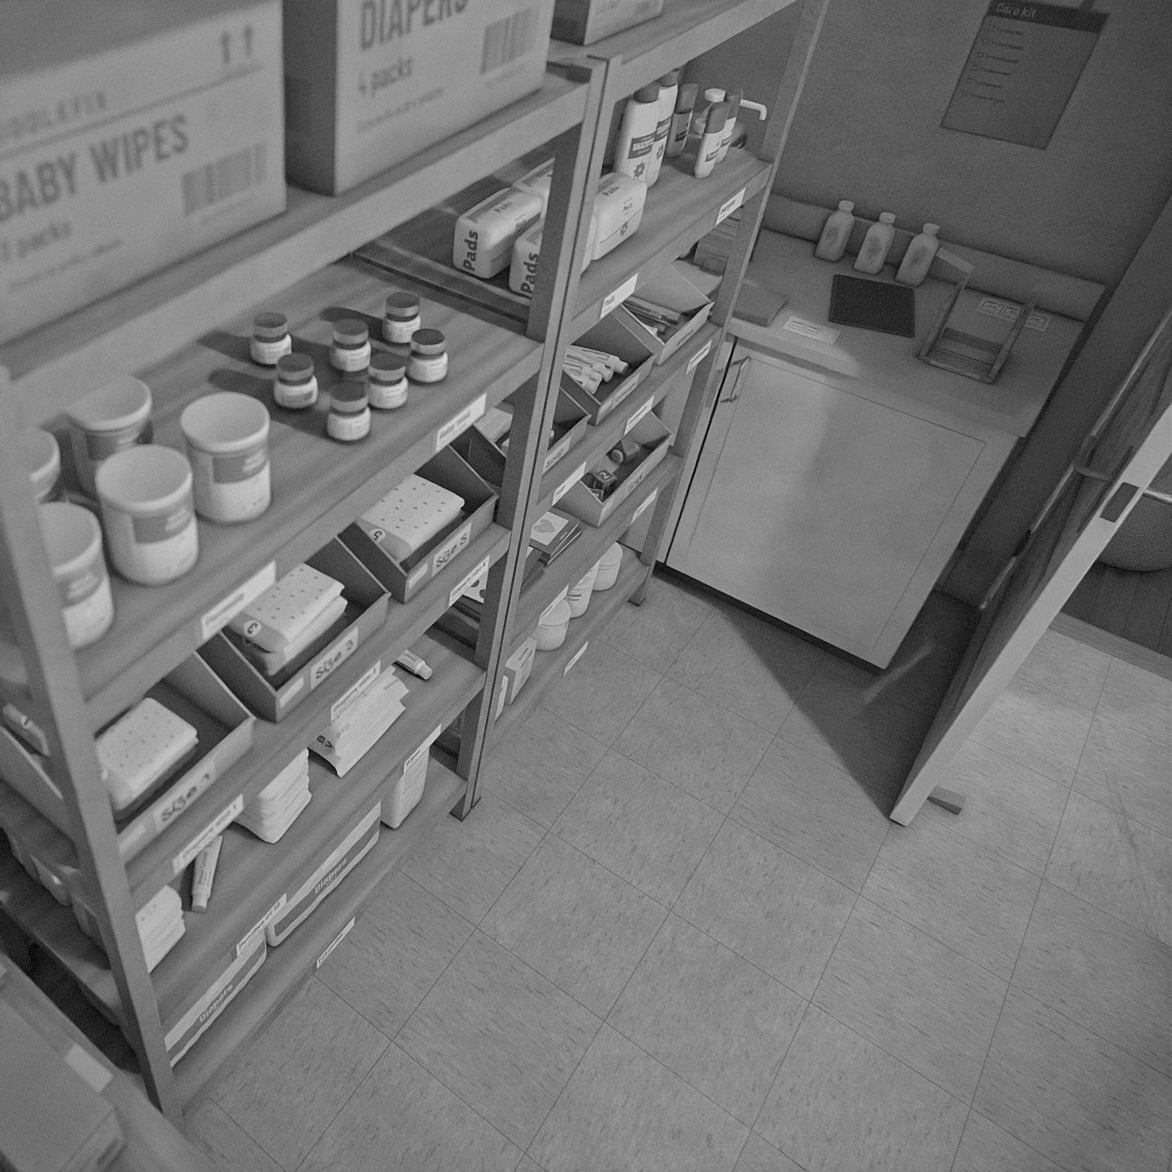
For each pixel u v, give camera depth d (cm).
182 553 112.0
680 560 283.9
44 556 85.7
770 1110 190.8
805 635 279.0
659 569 300.8
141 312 83.2
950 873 227.7
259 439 114.8
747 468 255.0
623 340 213.8
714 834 234.8
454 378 144.8
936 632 283.1
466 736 218.0
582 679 269.6
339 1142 186.4
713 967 211.3
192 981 155.0
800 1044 199.8
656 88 175.3
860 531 243.7
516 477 169.5
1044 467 259.5
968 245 246.9
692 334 226.6
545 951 213.7
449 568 169.7
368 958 212.4
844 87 246.9
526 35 117.2
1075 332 232.6
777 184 268.6
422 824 218.4
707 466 262.5
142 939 148.9
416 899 222.3
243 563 115.7
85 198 79.2
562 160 134.6
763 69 256.6
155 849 130.1
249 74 86.7
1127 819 238.4
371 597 159.1
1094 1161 184.7
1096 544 177.0
